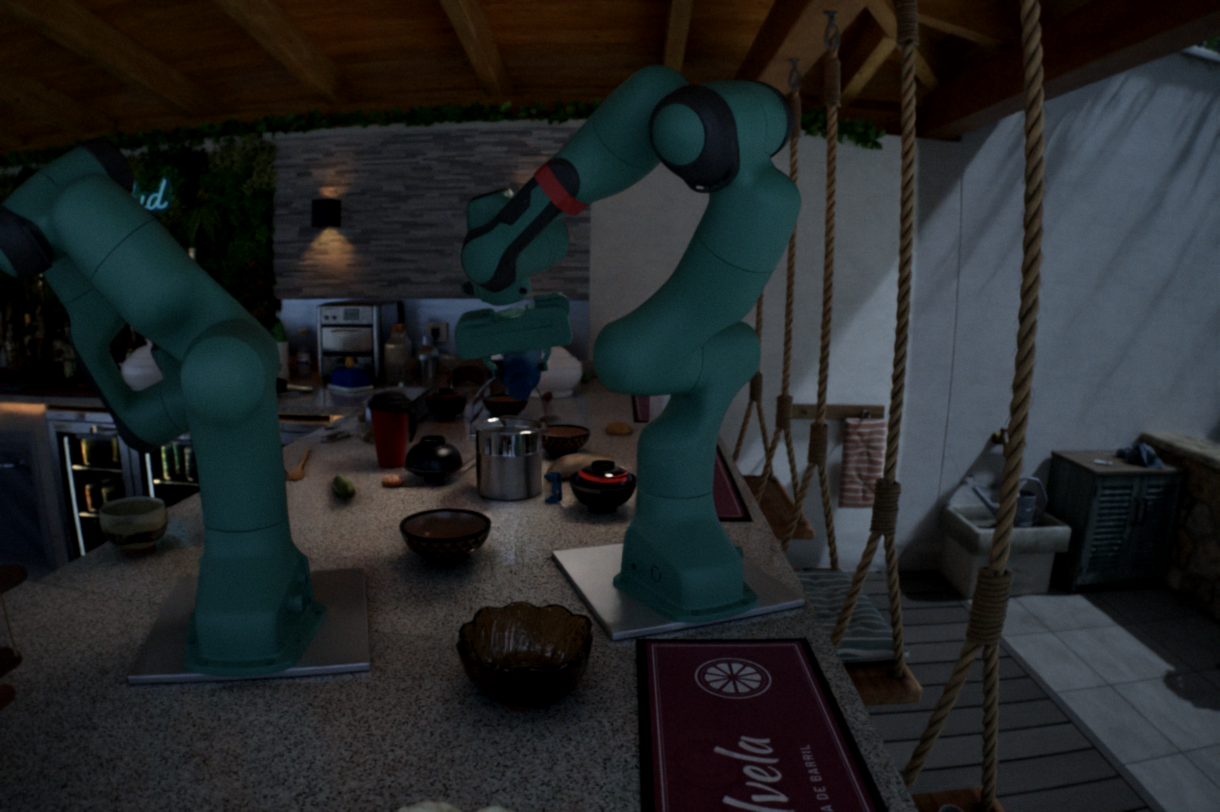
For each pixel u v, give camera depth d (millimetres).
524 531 1252
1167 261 2994
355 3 2492
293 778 570
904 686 1260
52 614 796
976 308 3077
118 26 2410
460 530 1154
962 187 2987
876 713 2136
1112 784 1623
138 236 692
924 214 3015
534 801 571
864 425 3115
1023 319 771
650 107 813
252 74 3081
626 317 933
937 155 2967
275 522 812
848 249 3056
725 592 932
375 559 1097
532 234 948
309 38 2747
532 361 1241
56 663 685
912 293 3078
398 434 1613
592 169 888
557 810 561
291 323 3179
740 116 738
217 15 2459
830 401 3172
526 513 1349
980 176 2974
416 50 2957
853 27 2614
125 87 3033
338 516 1285
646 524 992
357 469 1606
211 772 558
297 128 3015
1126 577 2865
